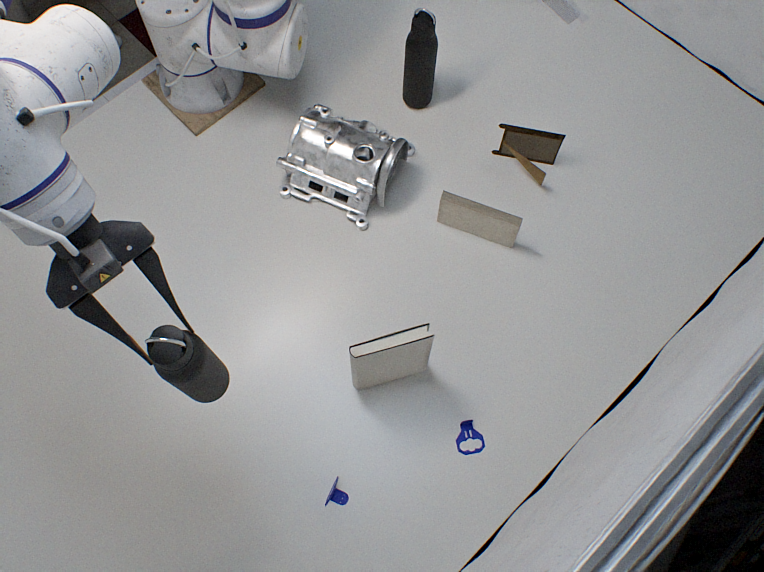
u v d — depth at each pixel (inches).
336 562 51.17
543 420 55.19
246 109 66.82
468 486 53.25
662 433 26.53
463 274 60.09
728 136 65.53
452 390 56.14
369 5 71.83
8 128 27.22
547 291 59.47
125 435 54.79
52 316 58.66
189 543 51.70
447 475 53.56
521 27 70.67
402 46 69.75
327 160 59.21
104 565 51.12
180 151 64.99
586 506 27.92
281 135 65.66
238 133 65.75
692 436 16.18
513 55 69.28
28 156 27.92
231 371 56.79
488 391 56.11
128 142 65.38
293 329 58.18
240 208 62.64
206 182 63.69
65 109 29.46
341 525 52.17
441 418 55.27
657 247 61.06
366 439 54.64
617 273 60.10
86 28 31.72
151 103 67.11
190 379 36.46
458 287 59.62
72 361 57.14
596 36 70.20
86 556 51.36
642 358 57.15
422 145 65.20
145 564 51.14
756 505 50.74
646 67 68.68
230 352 57.41
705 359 31.63
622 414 42.87
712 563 53.50
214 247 61.13
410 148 64.58
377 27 70.70
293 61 58.75
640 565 15.39
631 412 39.56
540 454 54.17
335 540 51.76
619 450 32.82
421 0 72.08
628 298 59.20
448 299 59.20
